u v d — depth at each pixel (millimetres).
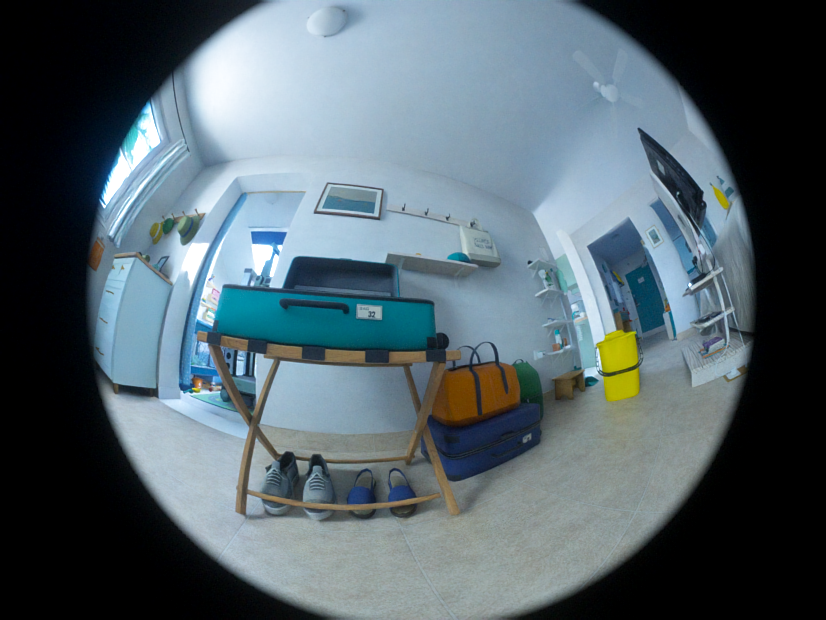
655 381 506
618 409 532
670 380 365
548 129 1167
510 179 1908
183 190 689
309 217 1147
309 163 1363
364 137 1385
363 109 1097
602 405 696
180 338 600
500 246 1709
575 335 1677
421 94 1011
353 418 798
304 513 206
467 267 1249
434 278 1290
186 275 676
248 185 1186
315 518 194
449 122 1290
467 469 479
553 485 278
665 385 372
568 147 1292
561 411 913
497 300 1414
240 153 1040
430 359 407
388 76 817
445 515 274
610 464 219
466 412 637
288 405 703
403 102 1081
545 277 1698
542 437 650
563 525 109
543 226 2942
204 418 448
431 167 1808
